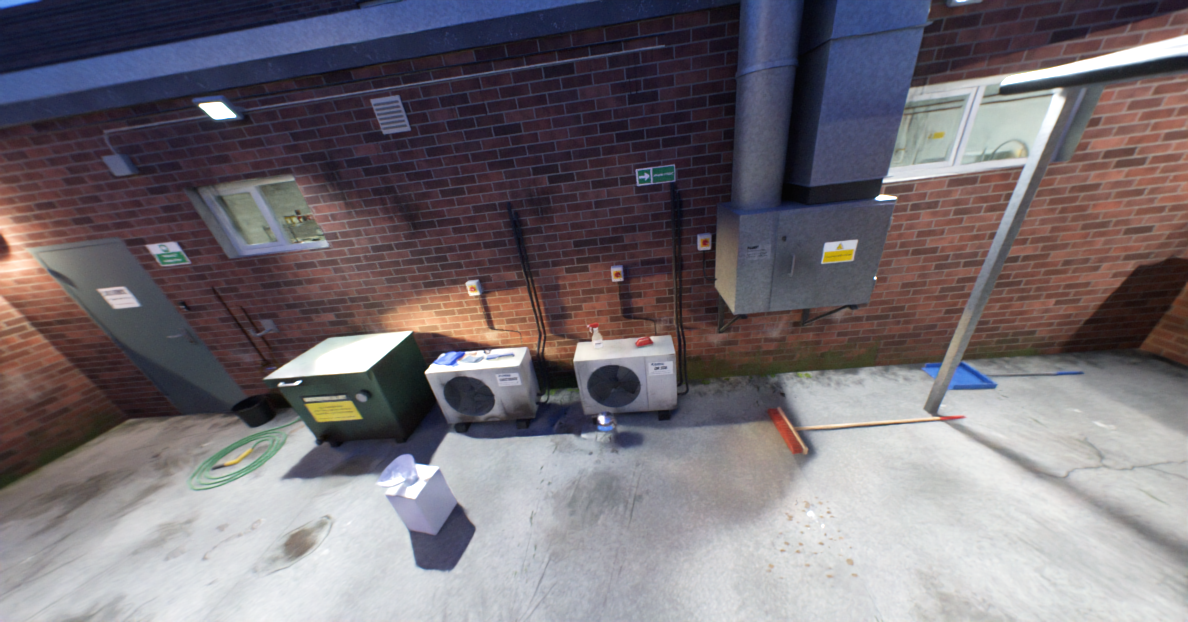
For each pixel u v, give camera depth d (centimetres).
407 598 191.1
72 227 287.5
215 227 287.8
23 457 326.9
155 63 226.7
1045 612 154.6
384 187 262.2
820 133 186.4
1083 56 209.3
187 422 376.3
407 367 307.0
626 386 289.2
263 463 302.4
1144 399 252.6
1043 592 160.9
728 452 254.2
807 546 190.6
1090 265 269.8
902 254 271.4
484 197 262.9
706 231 268.7
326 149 251.0
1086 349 305.5
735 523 206.8
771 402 296.1
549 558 201.3
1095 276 273.8
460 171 254.6
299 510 253.3
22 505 292.0
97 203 276.9
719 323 302.8
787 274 217.8
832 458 239.1
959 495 205.9
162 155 257.4
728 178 249.8
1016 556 174.9
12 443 321.9
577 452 271.6
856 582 173.0
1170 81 213.4
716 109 229.7
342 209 271.5
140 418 396.0
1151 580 160.2
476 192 261.4
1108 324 293.1
